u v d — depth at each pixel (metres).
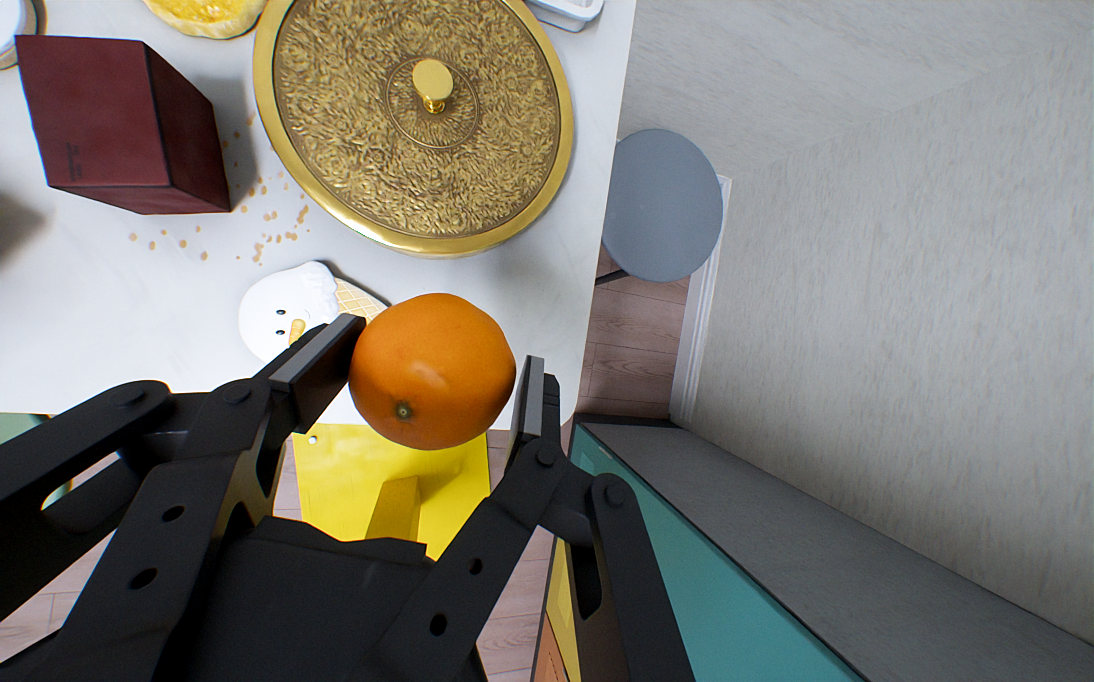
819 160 0.858
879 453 0.658
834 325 0.767
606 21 0.292
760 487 0.745
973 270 0.577
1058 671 0.373
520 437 0.090
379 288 0.250
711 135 0.908
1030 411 0.501
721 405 1.027
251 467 0.067
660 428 1.086
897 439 0.636
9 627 0.740
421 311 0.102
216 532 0.052
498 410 0.111
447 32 0.212
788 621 0.388
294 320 0.226
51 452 0.058
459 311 0.108
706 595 0.494
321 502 0.897
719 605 0.471
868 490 0.665
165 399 0.071
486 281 0.273
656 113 0.854
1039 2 0.479
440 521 0.993
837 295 0.771
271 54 0.185
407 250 0.212
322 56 0.193
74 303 0.201
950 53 0.574
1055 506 0.470
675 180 0.656
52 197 0.196
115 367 0.208
